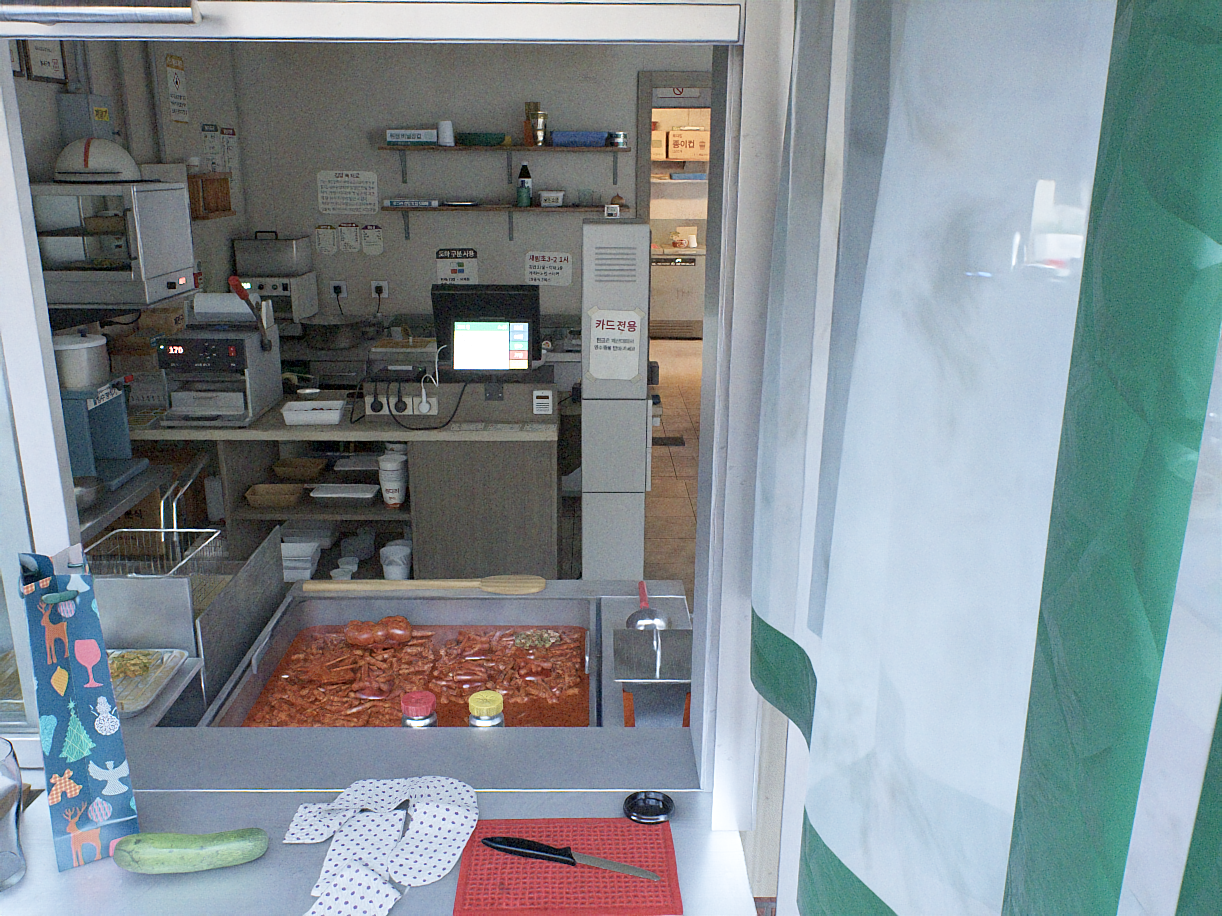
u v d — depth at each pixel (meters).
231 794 1.322
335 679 1.832
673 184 10.078
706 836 1.246
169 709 1.711
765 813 1.351
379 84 4.994
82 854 1.185
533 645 1.971
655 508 5.172
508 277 5.263
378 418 3.250
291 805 1.301
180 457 3.675
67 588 1.121
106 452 3.074
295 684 1.838
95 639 1.137
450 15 0.986
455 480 3.201
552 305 5.306
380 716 1.737
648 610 1.839
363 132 5.056
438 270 5.248
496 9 0.985
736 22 0.990
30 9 0.925
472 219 5.179
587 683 1.858
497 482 3.204
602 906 1.125
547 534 3.255
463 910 1.117
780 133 1.026
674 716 1.587
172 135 4.249
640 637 1.691
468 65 4.973
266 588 2.028
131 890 1.149
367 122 5.043
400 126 5.050
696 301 9.793
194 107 4.483
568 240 5.213
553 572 3.292
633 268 3.020
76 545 1.203
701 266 9.700
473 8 0.985
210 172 4.304
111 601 1.677
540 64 4.975
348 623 1.985
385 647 1.963
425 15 0.986
